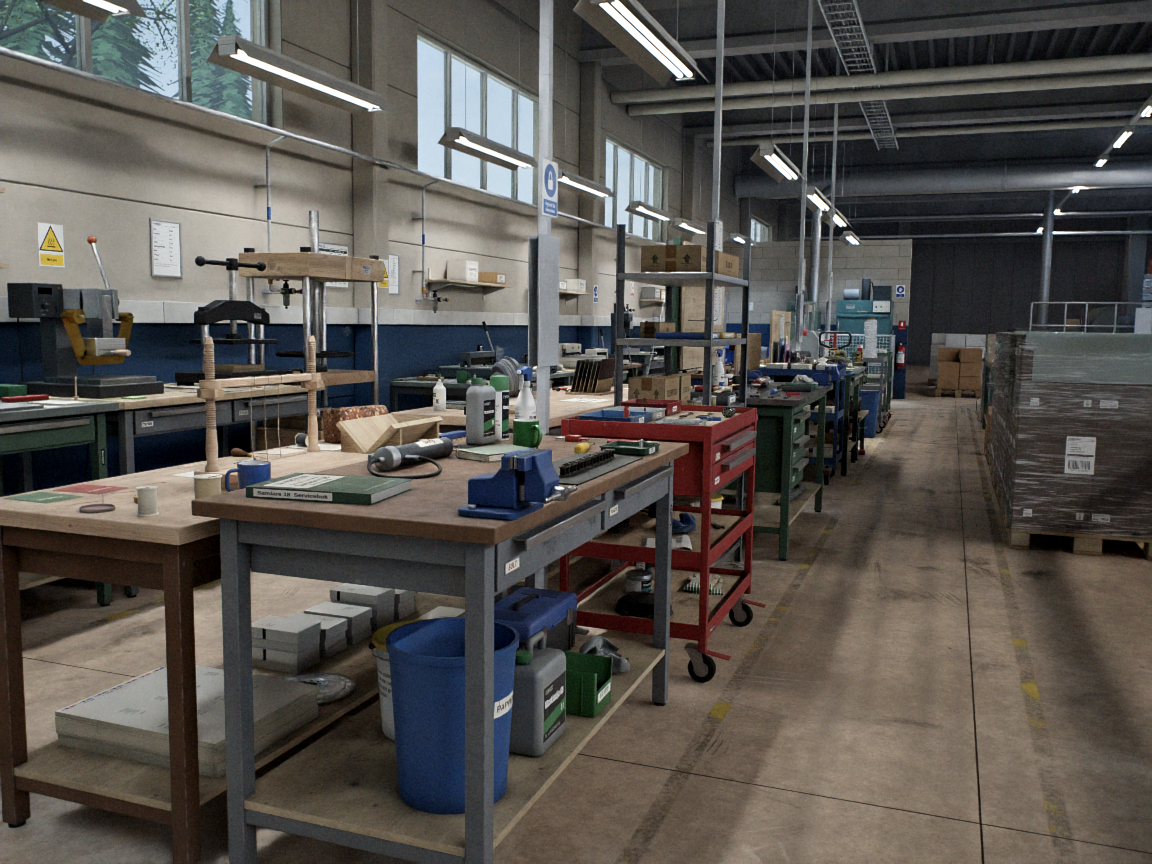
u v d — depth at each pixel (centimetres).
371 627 356.7
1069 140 1843.0
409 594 375.8
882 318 1689.5
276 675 311.2
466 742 199.7
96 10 465.1
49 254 494.0
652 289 1420.2
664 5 1122.0
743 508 583.3
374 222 734.1
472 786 200.2
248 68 566.6
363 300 743.4
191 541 217.9
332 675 308.0
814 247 1771.1
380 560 208.0
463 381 759.6
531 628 294.6
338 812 217.0
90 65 523.9
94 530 222.4
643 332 482.0
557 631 314.3
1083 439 557.2
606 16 470.6
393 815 216.0
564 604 319.5
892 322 1745.1
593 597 389.8
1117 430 550.9
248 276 593.2
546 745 248.3
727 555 504.4
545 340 384.4
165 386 528.5
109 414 446.1
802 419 544.0
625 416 363.6
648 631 353.5
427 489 230.7
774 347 868.5
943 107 1473.6
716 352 606.8
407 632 232.7
